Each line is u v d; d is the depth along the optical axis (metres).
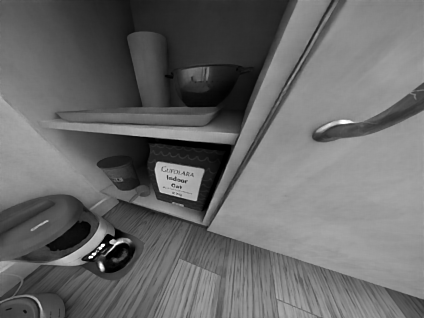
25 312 0.264
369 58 0.066
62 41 0.274
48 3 0.241
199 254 0.423
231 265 0.393
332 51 0.068
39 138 0.307
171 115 0.172
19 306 0.272
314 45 0.073
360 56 0.066
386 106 0.076
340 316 0.298
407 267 0.179
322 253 0.231
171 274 0.375
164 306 0.317
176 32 0.379
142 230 0.505
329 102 0.083
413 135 0.081
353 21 0.060
